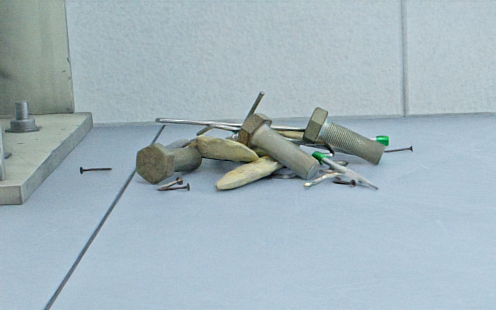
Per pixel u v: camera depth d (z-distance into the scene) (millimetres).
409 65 1761
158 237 1210
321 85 1756
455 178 1423
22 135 1583
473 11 1752
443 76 1769
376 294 1037
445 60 1764
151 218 1277
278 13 1729
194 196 1361
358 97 1765
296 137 1505
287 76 1749
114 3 1707
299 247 1170
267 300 1027
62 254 1161
